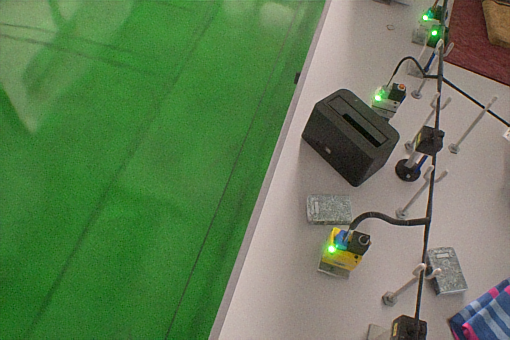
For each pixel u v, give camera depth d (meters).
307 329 0.536
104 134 1.757
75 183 1.625
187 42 2.085
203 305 1.416
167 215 1.583
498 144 0.723
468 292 0.576
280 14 2.252
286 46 2.120
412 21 0.886
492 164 0.699
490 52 0.848
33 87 1.865
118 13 2.168
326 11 0.881
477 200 0.658
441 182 0.672
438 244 0.613
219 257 1.511
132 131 1.775
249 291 0.557
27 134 1.729
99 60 1.980
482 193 0.666
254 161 1.740
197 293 1.437
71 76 1.915
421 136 0.600
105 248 1.496
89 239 1.509
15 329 1.322
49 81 1.890
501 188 0.674
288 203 0.632
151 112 1.836
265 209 0.623
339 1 0.902
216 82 1.956
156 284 1.442
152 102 1.866
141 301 1.407
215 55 2.049
